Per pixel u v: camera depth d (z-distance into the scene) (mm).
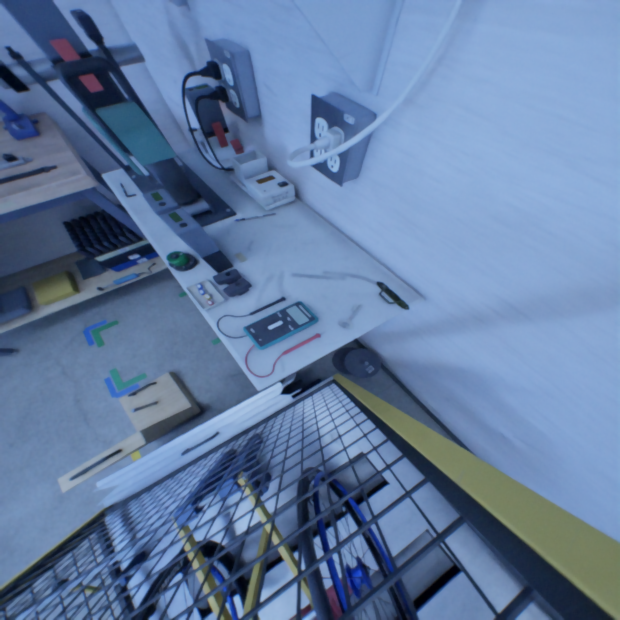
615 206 178
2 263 1235
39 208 694
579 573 99
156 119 991
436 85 213
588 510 538
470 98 201
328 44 199
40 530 941
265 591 684
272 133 486
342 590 366
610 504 453
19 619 466
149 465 745
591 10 133
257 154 543
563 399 359
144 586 692
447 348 533
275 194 525
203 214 549
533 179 205
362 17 193
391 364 1018
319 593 355
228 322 432
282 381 1069
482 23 167
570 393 340
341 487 741
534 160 196
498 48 170
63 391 1188
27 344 1306
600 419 330
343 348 1268
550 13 144
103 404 1157
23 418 1132
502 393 482
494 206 246
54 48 321
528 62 163
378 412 370
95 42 415
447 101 215
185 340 1308
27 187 619
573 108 162
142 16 585
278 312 405
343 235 529
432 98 223
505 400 492
